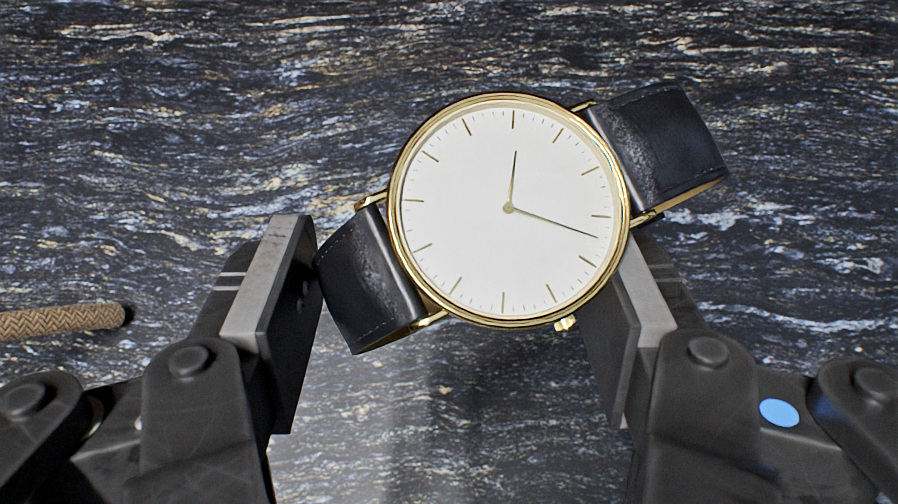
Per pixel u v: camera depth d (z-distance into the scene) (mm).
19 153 298
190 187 288
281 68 310
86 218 284
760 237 268
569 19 314
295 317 104
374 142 293
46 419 73
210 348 83
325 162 290
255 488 59
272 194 285
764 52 302
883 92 291
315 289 120
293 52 313
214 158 293
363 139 294
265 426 91
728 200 275
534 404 247
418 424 246
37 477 70
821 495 79
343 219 279
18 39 323
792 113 289
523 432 243
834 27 305
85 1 331
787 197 274
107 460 76
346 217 279
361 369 254
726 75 298
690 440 69
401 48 312
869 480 75
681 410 72
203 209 284
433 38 313
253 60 313
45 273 275
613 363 96
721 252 266
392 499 236
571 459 239
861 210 270
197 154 294
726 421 71
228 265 108
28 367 261
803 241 266
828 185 275
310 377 254
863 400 73
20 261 278
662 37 307
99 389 84
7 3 332
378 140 293
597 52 306
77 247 279
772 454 78
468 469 239
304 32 318
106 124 302
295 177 288
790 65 298
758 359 249
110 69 314
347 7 322
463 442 243
